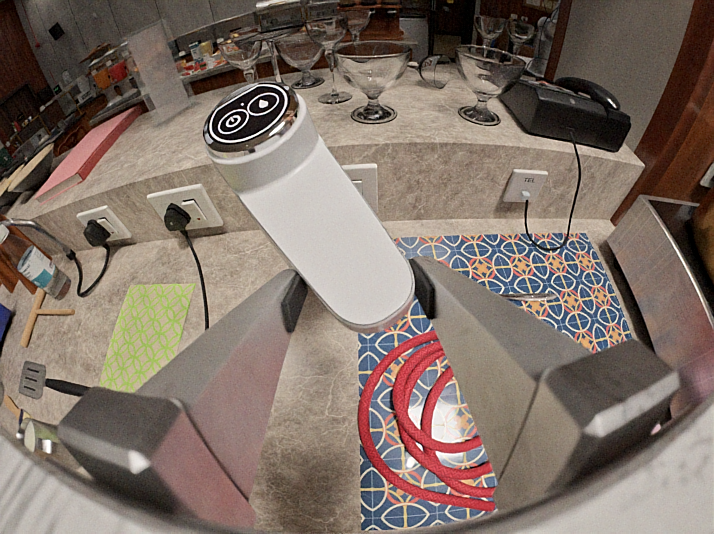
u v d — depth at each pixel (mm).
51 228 387
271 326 69
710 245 167
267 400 58
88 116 3100
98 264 431
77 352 316
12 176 464
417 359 290
